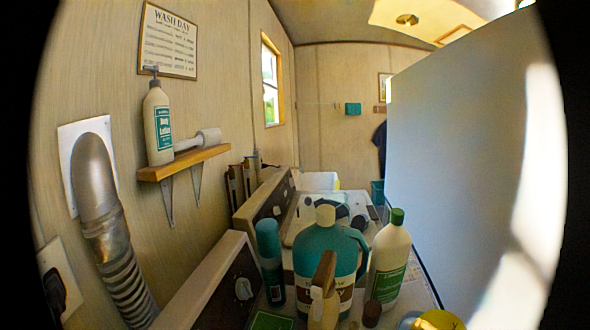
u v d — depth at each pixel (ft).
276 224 1.276
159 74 1.098
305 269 1.102
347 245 1.070
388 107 3.611
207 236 1.882
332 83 7.624
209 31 1.773
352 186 8.470
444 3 2.588
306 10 4.652
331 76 7.561
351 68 7.282
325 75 7.606
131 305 0.512
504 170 0.555
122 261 0.526
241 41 2.676
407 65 6.592
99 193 0.425
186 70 1.456
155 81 0.901
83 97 0.376
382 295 1.119
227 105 2.393
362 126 7.760
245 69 2.919
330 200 3.004
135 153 0.926
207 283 0.977
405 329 0.937
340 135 8.072
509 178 0.495
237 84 2.661
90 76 0.406
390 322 1.059
